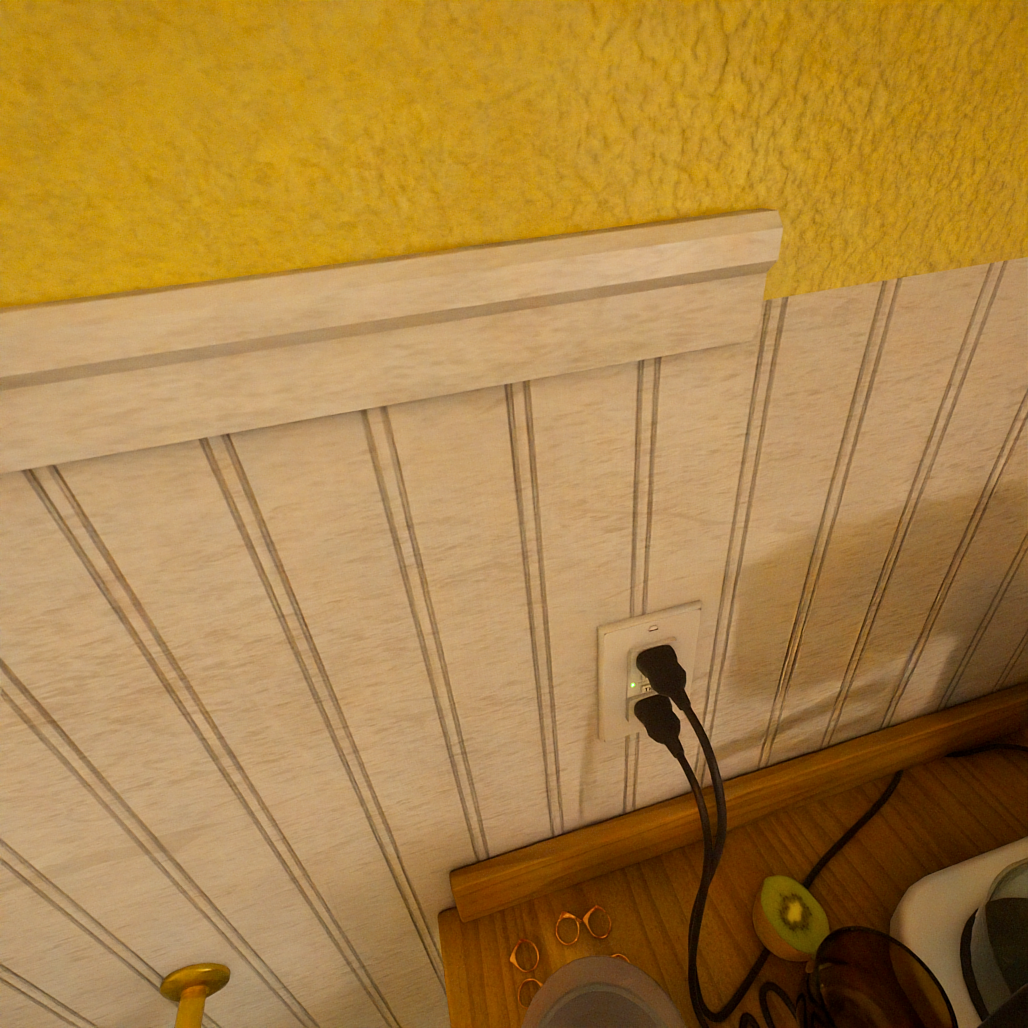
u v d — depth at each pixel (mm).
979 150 249
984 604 452
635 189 219
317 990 495
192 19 163
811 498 336
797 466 319
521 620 325
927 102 232
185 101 172
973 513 385
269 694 304
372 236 204
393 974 518
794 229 245
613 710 385
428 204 203
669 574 337
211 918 397
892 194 249
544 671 353
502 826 435
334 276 195
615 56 195
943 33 219
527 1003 420
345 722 330
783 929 409
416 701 337
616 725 395
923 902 418
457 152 197
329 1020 533
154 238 187
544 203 213
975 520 390
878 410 313
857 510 352
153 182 180
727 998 412
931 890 424
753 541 342
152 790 318
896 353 295
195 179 182
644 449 285
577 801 445
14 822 303
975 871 432
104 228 183
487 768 391
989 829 493
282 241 197
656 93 204
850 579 388
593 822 469
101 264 187
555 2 183
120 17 159
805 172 233
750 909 458
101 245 185
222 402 210
